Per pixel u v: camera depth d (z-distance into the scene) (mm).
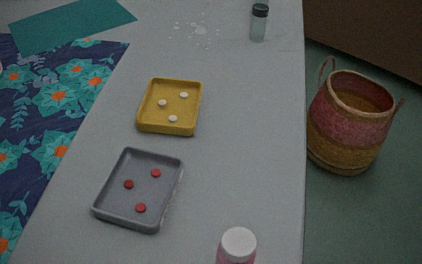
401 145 1698
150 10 673
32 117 460
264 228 366
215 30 628
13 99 484
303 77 546
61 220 359
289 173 417
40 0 709
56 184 390
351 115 1336
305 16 2093
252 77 539
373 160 1622
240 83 527
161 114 470
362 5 1855
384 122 1342
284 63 569
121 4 690
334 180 1535
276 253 346
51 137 437
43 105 478
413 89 2036
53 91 499
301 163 428
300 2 733
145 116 466
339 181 1532
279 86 527
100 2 695
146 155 414
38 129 445
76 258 331
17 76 521
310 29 2126
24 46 579
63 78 520
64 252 334
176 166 411
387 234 1345
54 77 521
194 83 502
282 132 462
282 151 440
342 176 1551
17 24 636
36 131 443
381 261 1261
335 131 1382
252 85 525
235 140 449
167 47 585
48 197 377
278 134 460
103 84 512
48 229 350
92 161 416
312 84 1996
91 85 510
